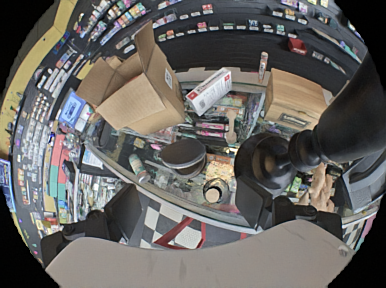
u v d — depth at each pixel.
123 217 0.051
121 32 1.015
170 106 0.209
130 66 0.217
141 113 0.182
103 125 0.351
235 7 0.561
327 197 0.093
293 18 0.302
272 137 0.142
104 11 0.440
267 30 0.616
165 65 0.217
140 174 0.234
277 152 0.126
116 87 0.216
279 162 0.111
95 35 0.820
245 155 0.184
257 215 0.054
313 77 0.857
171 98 0.211
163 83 0.187
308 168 0.059
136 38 0.081
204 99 0.232
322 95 0.108
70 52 0.909
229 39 1.029
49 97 0.875
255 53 1.085
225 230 0.697
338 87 0.578
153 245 0.261
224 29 0.823
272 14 0.406
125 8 0.520
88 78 0.136
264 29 0.621
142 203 1.122
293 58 0.828
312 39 0.392
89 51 1.277
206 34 1.045
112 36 1.056
